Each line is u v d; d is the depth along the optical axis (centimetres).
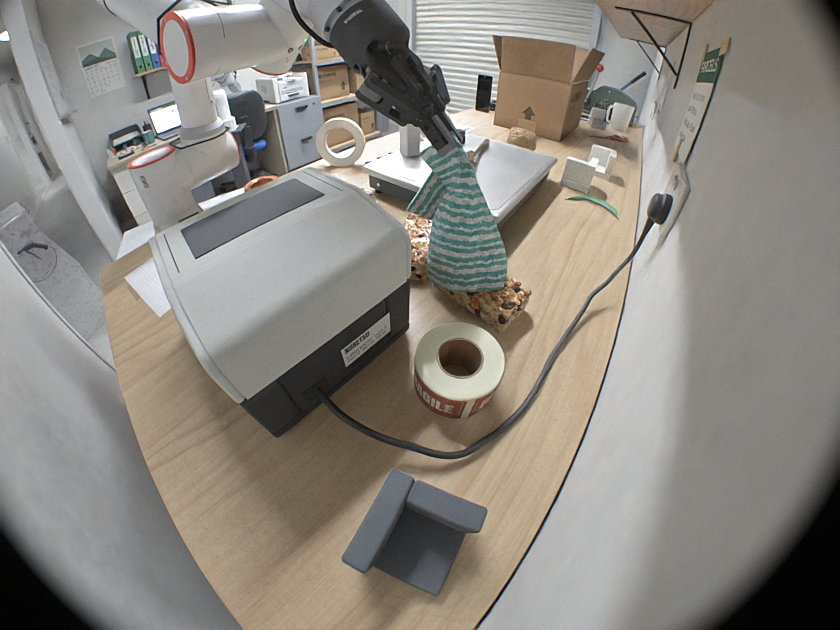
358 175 67.9
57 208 267.5
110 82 154.6
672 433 11.0
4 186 189.2
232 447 22.9
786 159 8.7
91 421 32.0
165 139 170.9
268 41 28.6
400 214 54.3
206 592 23.8
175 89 49.7
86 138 157.3
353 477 21.8
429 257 37.4
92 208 133.0
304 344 20.9
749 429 6.1
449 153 29.9
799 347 5.3
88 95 145.6
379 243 23.7
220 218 23.5
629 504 10.5
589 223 52.4
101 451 29.4
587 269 42.2
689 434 9.5
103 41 135.9
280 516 18.6
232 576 14.1
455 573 15.5
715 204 17.4
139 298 37.1
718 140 19.6
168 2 22.1
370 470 22.3
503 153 64.1
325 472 22.0
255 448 23.1
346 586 14.7
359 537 13.5
